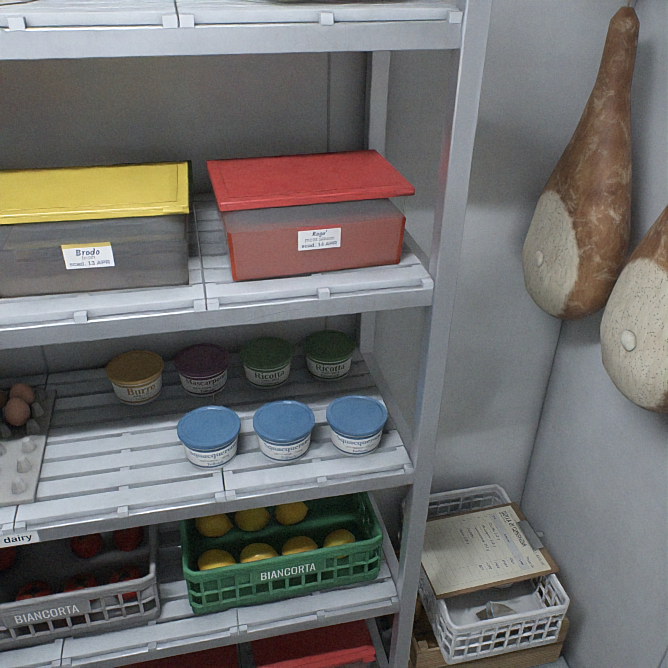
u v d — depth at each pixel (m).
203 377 1.298
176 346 1.445
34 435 1.211
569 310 1.308
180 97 1.181
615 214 1.177
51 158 1.187
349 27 0.771
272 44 0.762
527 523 1.720
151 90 1.165
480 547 1.661
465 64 0.817
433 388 1.082
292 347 1.369
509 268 1.530
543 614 1.522
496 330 1.617
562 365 1.674
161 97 1.174
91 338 0.907
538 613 1.515
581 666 1.737
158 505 1.107
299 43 0.768
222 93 1.193
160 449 1.201
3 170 0.982
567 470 1.703
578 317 1.324
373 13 0.778
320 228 0.946
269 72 1.192
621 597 1.528
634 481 1.435
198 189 1.275
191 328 0.933
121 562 1.432
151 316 0.909
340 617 1.359
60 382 1.369
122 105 1.167
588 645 1.692
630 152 1.172
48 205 0.866
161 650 1.289
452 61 0.835
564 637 1.692
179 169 0.996
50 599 1.215
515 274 1.542
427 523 1.724
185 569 1.271
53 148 1.179
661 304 1.001
